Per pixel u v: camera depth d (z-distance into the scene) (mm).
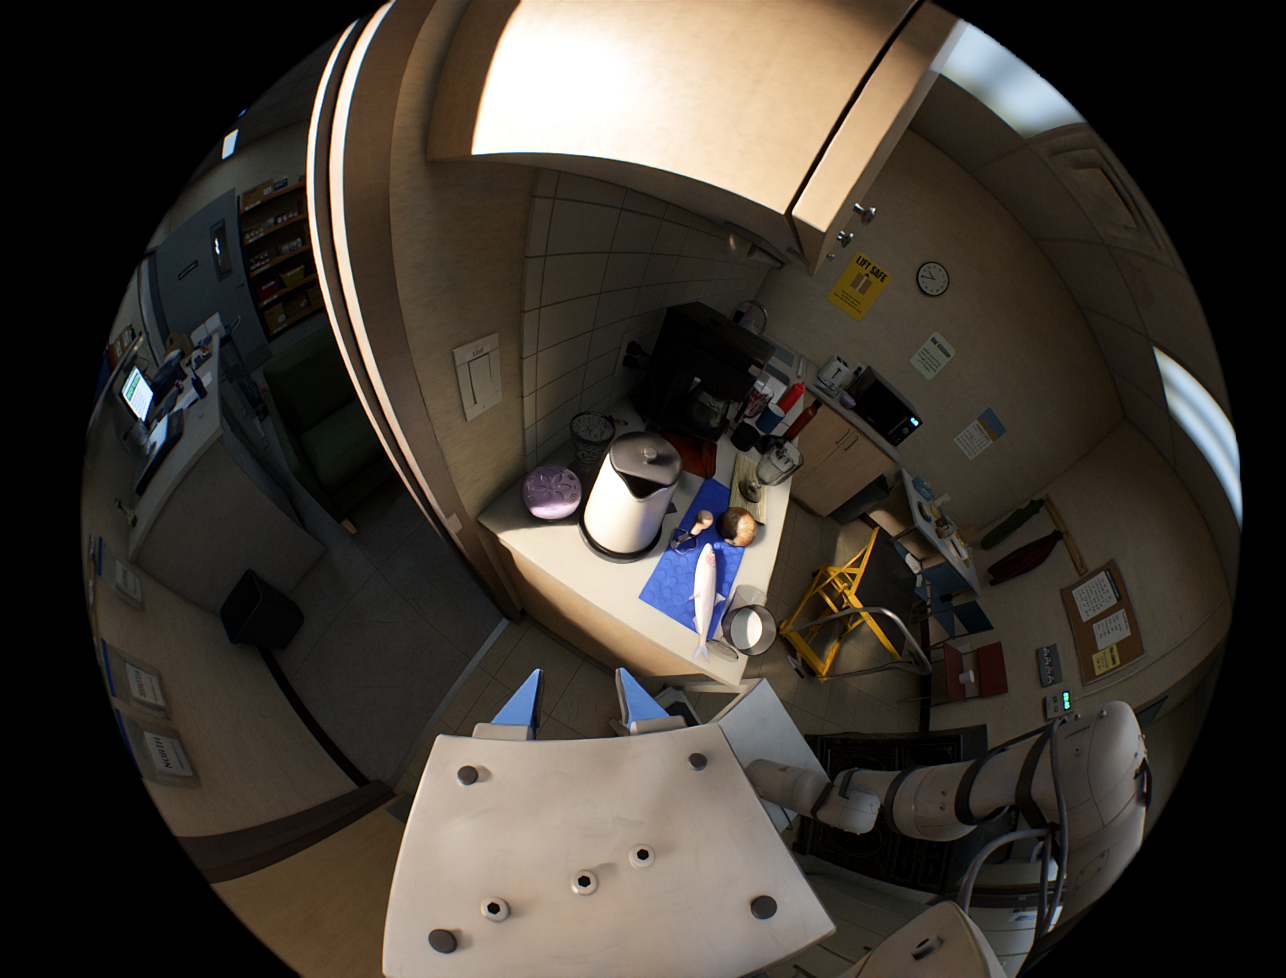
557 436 620
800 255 210
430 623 1050
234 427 426
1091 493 767
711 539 660
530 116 60
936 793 135
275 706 398
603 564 545
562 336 414
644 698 116
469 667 1025
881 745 890
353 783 483
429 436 288
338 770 471
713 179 77
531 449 549
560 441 649
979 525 1918
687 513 677
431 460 311
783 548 2026
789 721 614
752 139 57
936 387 1516
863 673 1151
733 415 1002
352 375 186
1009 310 828
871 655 1780
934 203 694
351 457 888
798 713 1386
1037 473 1285
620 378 737
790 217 89
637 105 54
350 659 800
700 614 533
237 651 348
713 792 61
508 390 393
